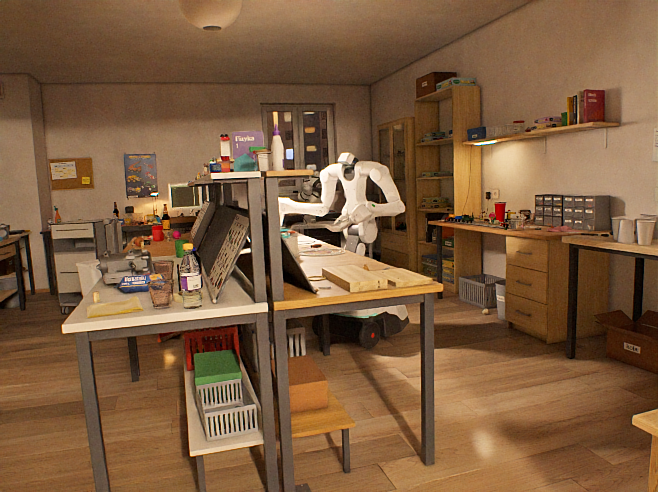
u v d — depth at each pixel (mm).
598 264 3399
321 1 3865
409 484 1862
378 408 2517
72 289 4660
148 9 3832
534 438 2143
